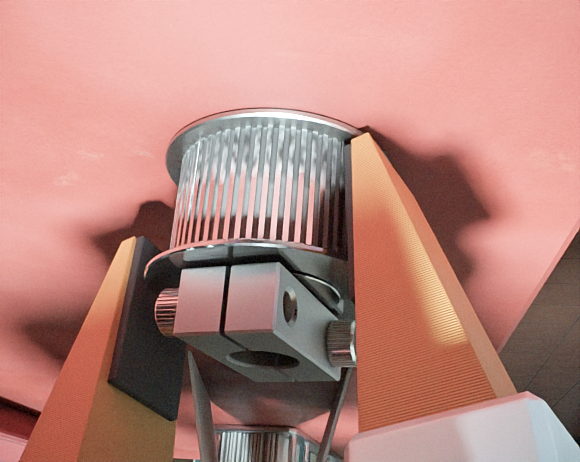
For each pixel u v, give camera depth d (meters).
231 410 0.393
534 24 0.099
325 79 0.114
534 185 0.140
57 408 0.123
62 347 0.290
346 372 0.293
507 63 0.107
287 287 0.116
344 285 0.125
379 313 0.096
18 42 0.111
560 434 0.075
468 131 0.124
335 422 0.269
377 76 0.112
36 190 0.158
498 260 0.175
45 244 0.188
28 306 0.241
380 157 0.116
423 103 0.118
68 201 0.162
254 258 0.116
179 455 0.612
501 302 0.202
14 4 0.103
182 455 0.610
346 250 0.120
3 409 0.422
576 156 0.129
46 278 0.213
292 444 0.431
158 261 0.121
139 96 0.122
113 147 0.139
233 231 0.118
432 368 0.086
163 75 0.116
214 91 0.119
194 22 0.104
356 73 0.112
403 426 0.080
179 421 0.442
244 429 0.433
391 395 0.087
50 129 0.134
